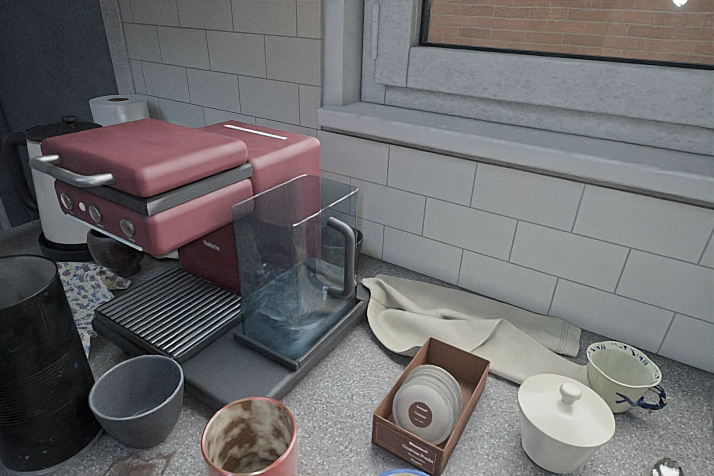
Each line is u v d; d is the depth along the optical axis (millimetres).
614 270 621
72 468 456
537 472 468
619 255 610
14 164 814
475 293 755
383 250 829
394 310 672
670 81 541
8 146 795
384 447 483
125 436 444
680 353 616
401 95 760
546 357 613
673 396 566
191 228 489
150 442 464
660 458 487
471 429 513
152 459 467
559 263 659
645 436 512
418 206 752
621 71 564
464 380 577
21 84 1554
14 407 406
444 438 475
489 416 530
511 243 687
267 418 433
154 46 952
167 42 926
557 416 444
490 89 657
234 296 648
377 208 799
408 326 643
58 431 439
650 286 603
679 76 535
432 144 661
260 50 805
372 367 595
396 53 713
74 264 753
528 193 644
